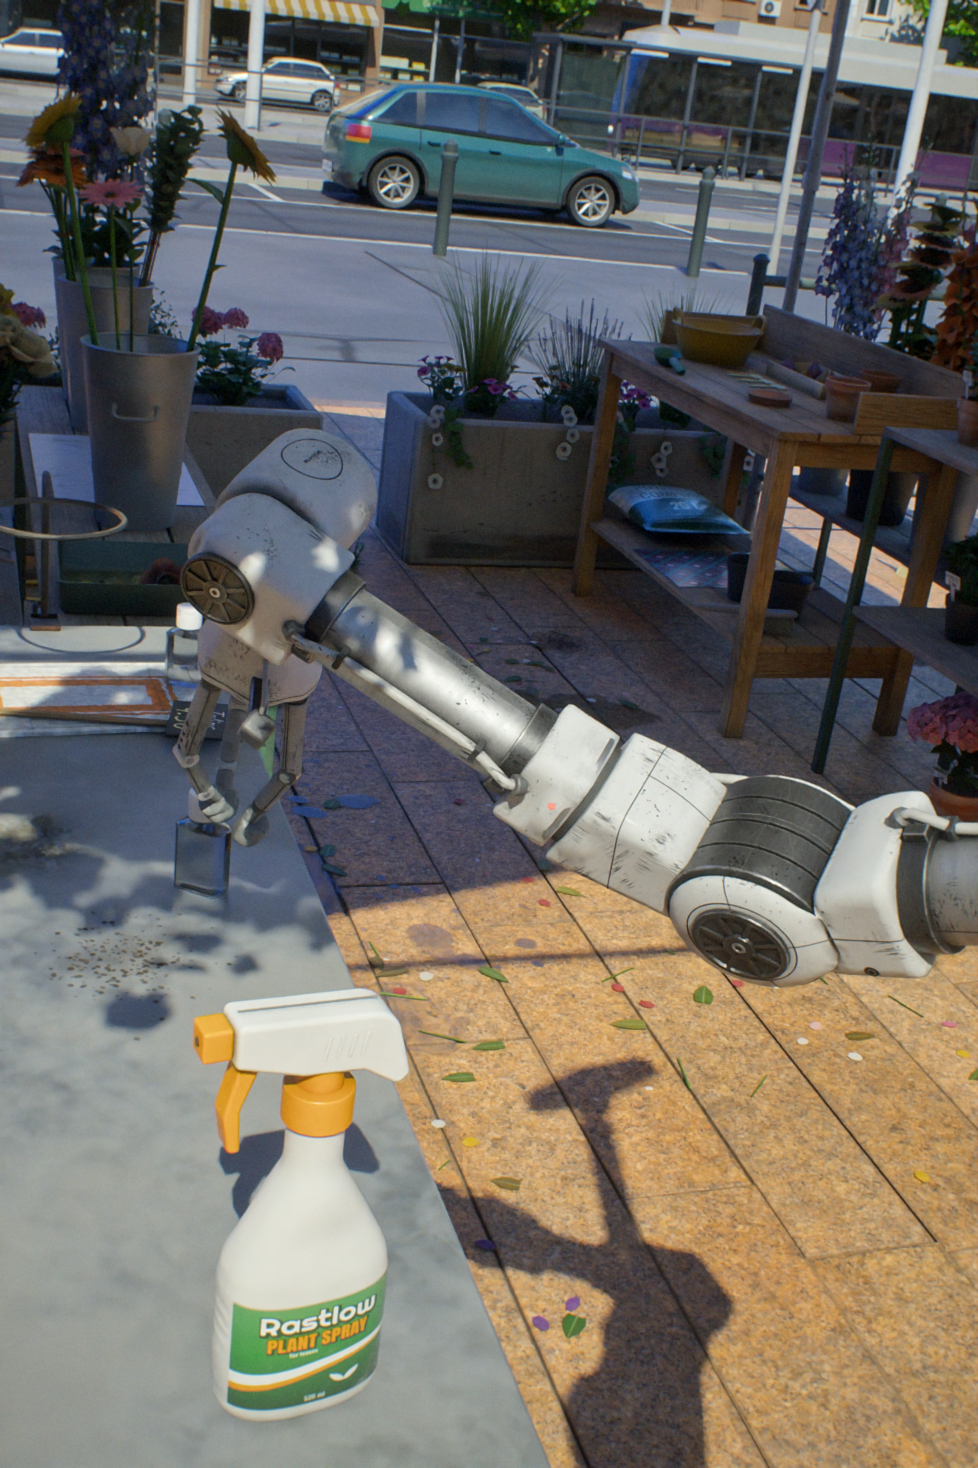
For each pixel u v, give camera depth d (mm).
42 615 1754
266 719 1006
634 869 912
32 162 2795
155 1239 875
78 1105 976
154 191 2835
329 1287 741
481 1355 822
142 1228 881
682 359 4594
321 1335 750
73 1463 730
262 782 1437
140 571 2204
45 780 1390
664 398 4419
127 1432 750
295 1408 764
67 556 2174
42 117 2210
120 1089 996
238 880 1263
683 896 894
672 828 899
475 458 5076
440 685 917
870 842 850
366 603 923
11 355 2285
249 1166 941
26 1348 791
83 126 2994
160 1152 944
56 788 1378
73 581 2137
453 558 5195
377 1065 717
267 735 1004
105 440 2339
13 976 1100
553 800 909
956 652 3498
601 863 923
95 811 1346
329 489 948
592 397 5193
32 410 3068
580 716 933
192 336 2369
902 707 4189
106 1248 864
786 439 3751
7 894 1202
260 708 1001
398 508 5231
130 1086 1000
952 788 3651
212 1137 962
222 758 1177
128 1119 969
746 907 869
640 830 893
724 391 4163
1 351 2264
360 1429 768
